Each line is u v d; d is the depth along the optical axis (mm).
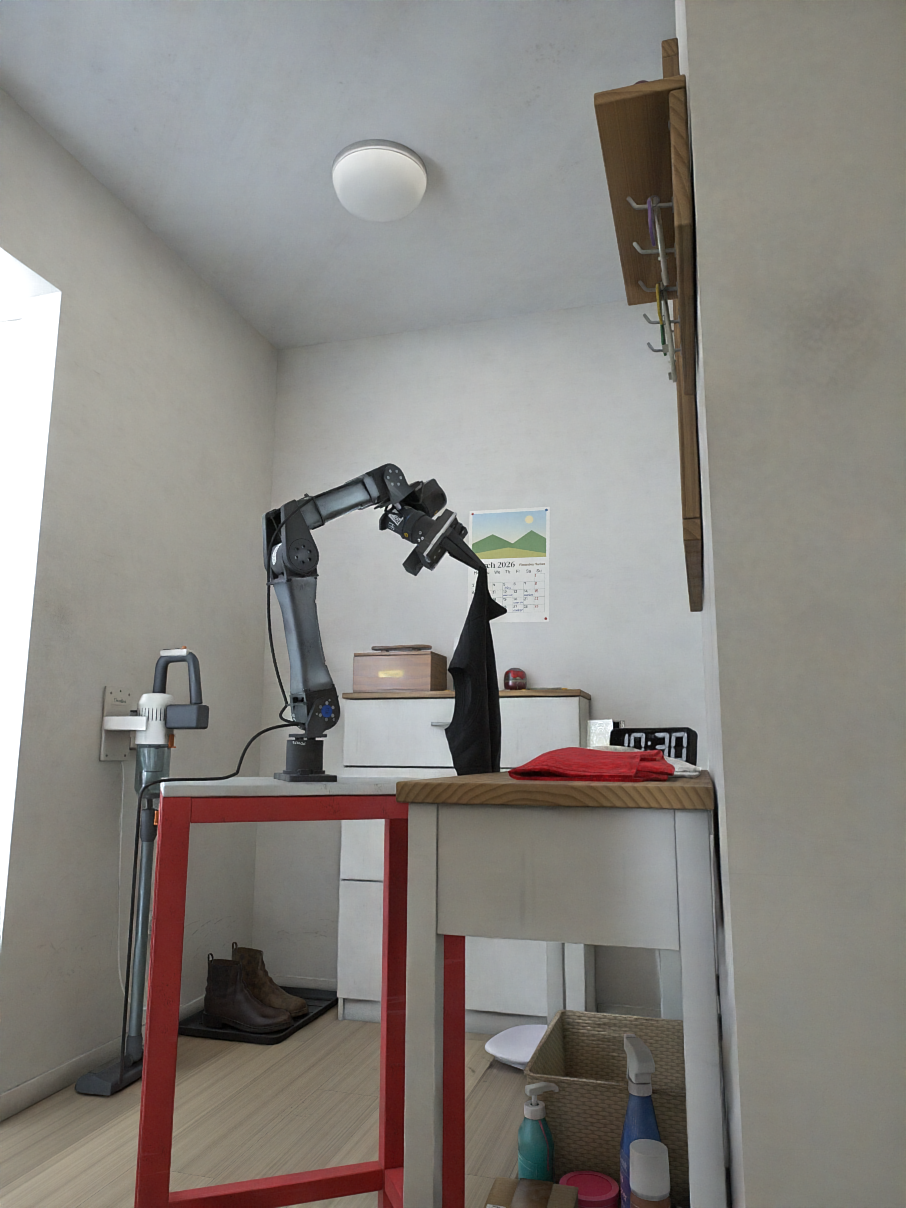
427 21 1923
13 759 2084
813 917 537
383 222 2491
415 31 1950
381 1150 1492
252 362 3293
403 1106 1501
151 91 2132
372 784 1267
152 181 2470
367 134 2277
